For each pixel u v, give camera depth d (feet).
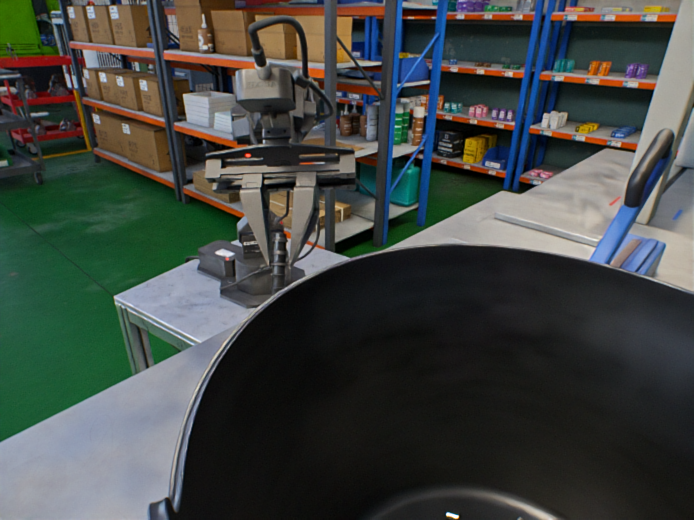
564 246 2.532
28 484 1.373
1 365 5.863
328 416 1.102
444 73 14.223
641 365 1.071
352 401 1.151
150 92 10.726
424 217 10.054
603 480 1.171
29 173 13.071
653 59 10.650
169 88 9.904
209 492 0.671
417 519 1.280
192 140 14.135
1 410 5.194
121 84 11.446
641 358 1.070
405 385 1.228
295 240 1.456
